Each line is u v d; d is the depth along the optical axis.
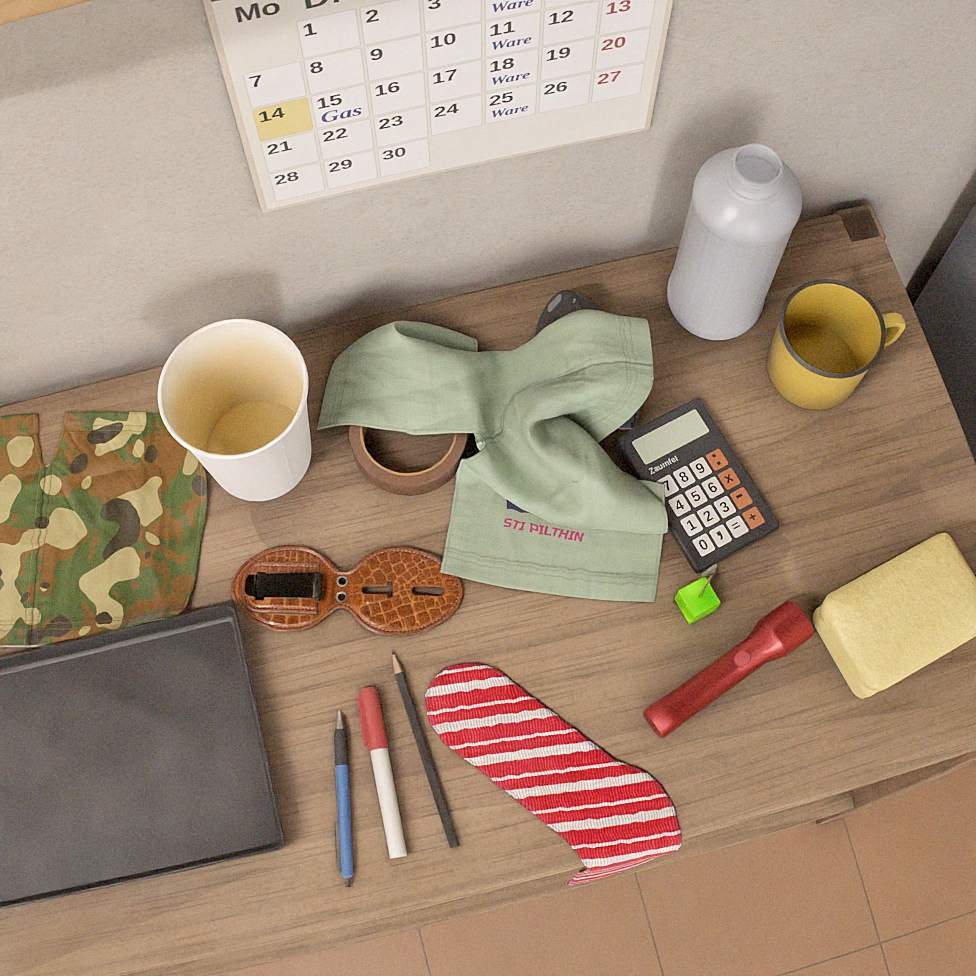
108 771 1.017
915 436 1.112
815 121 1.057
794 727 1.027
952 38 0.981
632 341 1.059
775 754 1.019
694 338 1.146
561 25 0.858
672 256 1.175
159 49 0.787
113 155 0.874
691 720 1.030
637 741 1.025
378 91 0.878
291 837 1.002
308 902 0.984
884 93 1.038
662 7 0.863
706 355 1.140
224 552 1.083
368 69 0.853
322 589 1.067
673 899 1.703
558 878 1.524
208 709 1.034
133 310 1.072
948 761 1.218
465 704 1.033
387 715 1.035
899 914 1.688
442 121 0.929
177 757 1.021
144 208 0.942
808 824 1.734
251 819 1.004
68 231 0.942
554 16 0.847
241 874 0.992
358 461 1.084
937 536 1.029
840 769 1.014
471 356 1.102
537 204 1.080
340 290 1.132
